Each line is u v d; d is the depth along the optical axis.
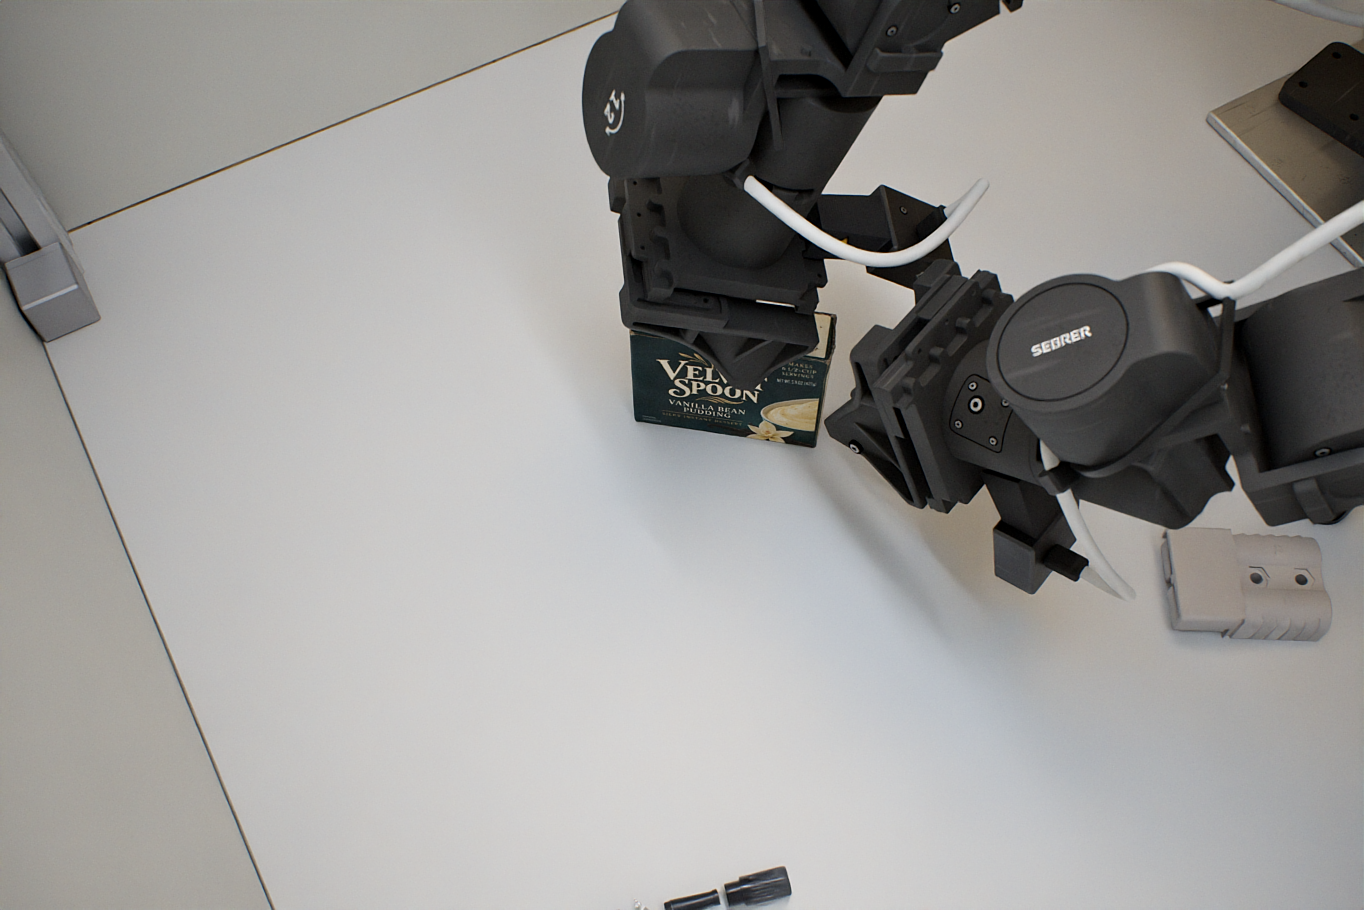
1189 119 0.901
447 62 0.911
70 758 0.449
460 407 0.793
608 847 0.667
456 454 0.777
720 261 0.624
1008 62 0.928
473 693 0.706
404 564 0.743
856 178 0.878
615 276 0.840
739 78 0.524
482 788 0.682
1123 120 0.901
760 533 0.751
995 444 0.568
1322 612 0.702
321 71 0.863
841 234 0.639
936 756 0.688
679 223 0.628
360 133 0.899
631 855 0.665
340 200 0.871
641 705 0.702
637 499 0.762
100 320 0.825
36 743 0.421
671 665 0.713
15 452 0.597
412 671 0.712
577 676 0.710
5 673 0.425
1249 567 0.719
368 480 0.769
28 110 0.776
